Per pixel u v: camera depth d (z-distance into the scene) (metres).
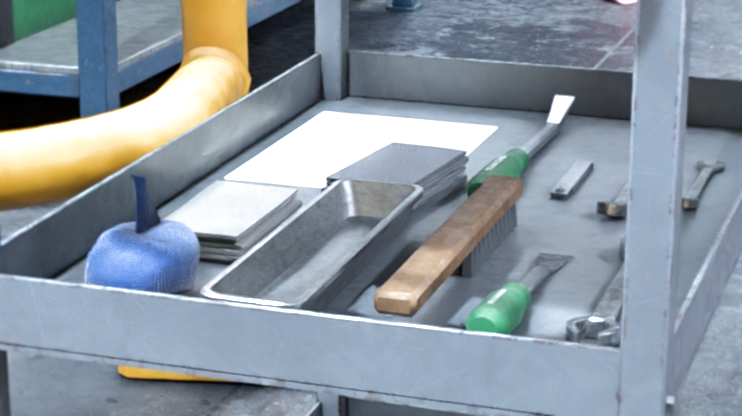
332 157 1.591
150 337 1.136
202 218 1.349
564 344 1.052
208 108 2.100
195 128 1.508
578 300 1.253
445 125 1.697
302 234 1.331
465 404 1.083
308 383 1.111
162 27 3.360
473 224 1.287
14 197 1.883
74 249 1.321
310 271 1.298
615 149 1.622
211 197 1.398
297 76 1.723
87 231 1.338
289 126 1.692
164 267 1.212
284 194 1.407
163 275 1.212
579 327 1.179
